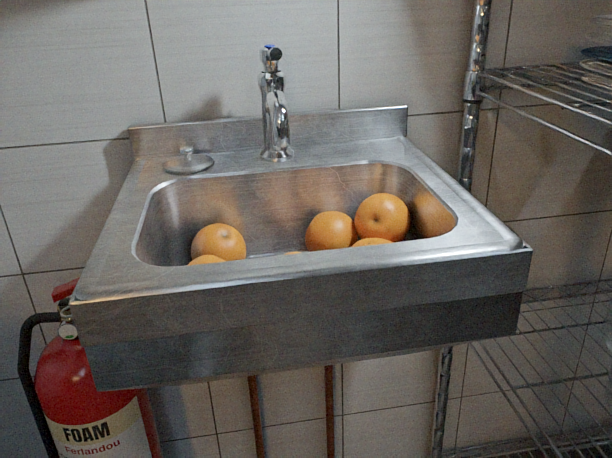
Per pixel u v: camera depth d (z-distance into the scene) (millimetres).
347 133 744
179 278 429
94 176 733
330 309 448
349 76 726
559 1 725
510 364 1026
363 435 1051
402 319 468
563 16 735
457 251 449
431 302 462
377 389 1000
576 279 955
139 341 435
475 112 743
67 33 648
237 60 693
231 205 668
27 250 766
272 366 469
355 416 1023
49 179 725
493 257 450
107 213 760
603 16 575
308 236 652
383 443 1070
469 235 478
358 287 442
